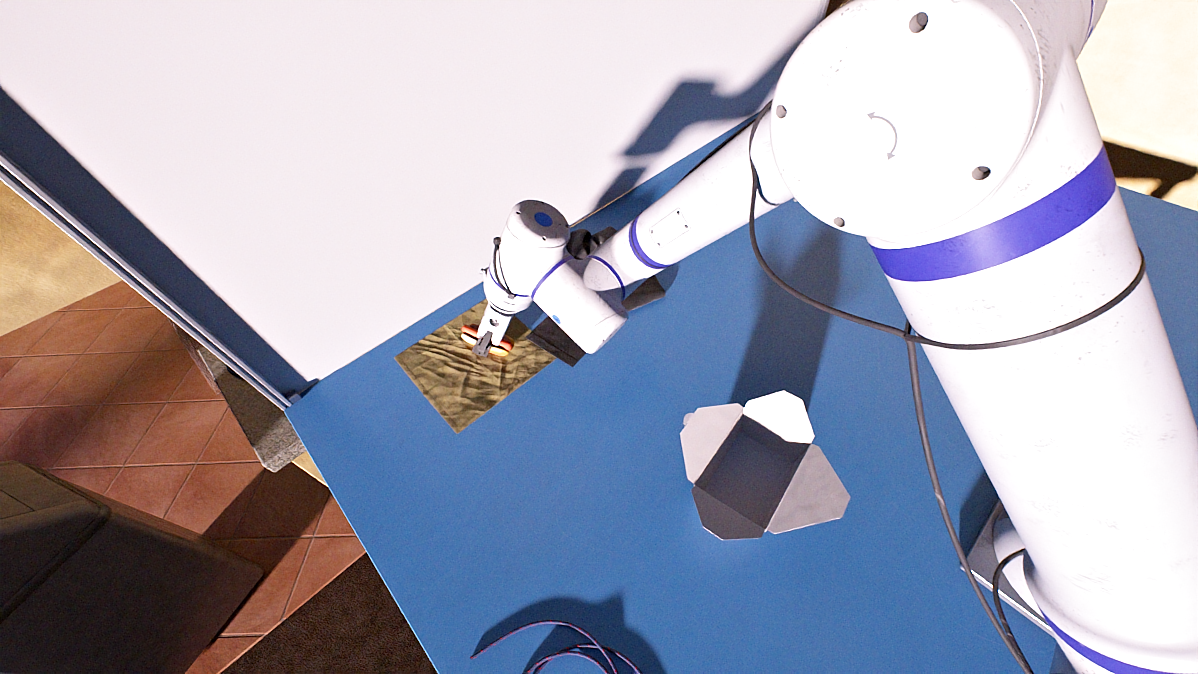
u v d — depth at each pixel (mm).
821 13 1522
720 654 655
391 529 784
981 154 230
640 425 883
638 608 695
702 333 1013
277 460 1425
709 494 726
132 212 640
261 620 1538
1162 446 305
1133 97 1419
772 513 723
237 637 1511
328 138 754
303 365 939
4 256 2273
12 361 2295
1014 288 277
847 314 397
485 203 1032
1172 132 1406
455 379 968
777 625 673
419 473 844
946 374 351
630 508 787
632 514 781
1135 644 379
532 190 1104
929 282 304
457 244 1039
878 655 646
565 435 877
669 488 805
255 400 1545
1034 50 211
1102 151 259
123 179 616
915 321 344
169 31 574
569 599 707
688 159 1442
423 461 858
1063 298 273
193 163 656
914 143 245
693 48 1220
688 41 1194
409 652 1473
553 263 746
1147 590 352
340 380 981
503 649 671
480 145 948
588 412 905
